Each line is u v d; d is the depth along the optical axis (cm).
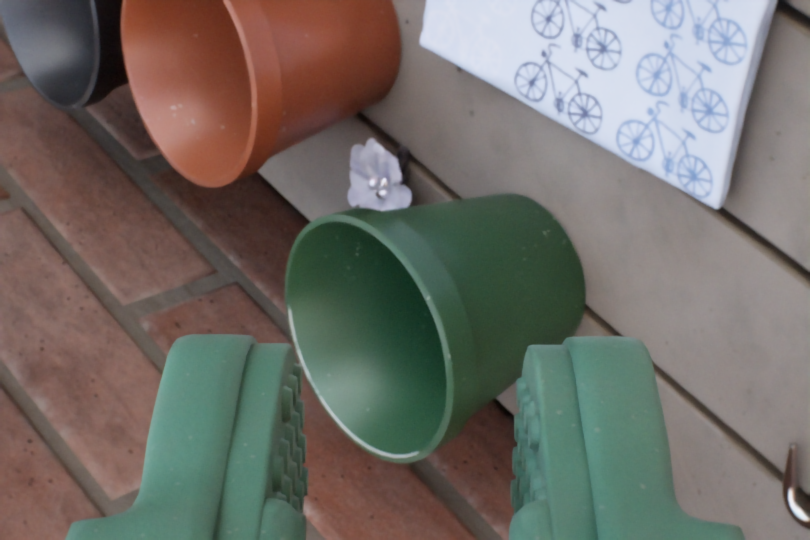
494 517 67.3
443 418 57.7
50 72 79.0
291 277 63.7
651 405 11.0
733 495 60.8
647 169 57.0
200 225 80.4
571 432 10.7
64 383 68.1
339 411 64.4
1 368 68.4
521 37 60.2
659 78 55.2
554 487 10.1
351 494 66.4
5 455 63.7
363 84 67.7
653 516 9.8
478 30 62.0
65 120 85.5
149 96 70.0
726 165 53.7
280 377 11.2
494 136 65.7
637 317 62.0
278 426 11.0
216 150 69.5
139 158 84.2
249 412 10.8
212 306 74.8
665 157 56.0
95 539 9.6
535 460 11.1
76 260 75.8
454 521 66.5
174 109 70.4
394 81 70.0
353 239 64.1
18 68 88.4
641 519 9.7
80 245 76.7
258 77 61.2
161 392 11.1
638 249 60.8
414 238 57.6
